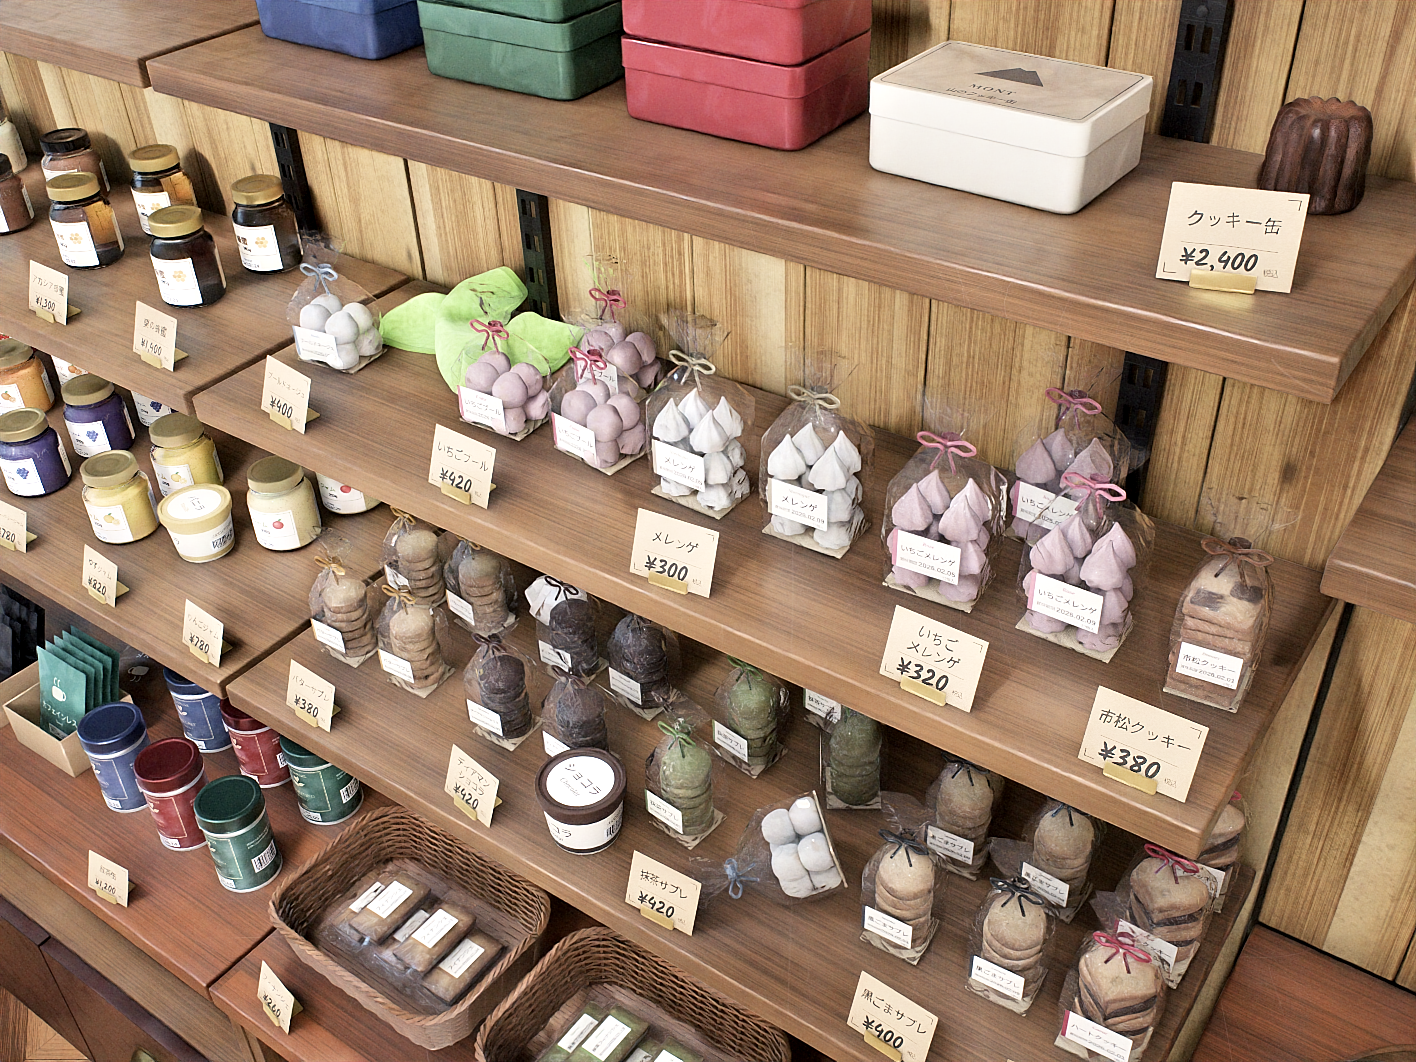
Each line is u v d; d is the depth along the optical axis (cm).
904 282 73.5
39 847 159.3
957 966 102.9
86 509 155.9
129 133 153.9
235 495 157.2
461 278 132.6
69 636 172.1
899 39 93.2
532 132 88.7
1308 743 104.9
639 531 94.2
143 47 106.7
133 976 174.3
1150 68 84.3
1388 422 86.6
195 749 155.2
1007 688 84.7
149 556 148.2
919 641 84.0
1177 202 67.5
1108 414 98.1
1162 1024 98.4
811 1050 134.8
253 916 150.2
